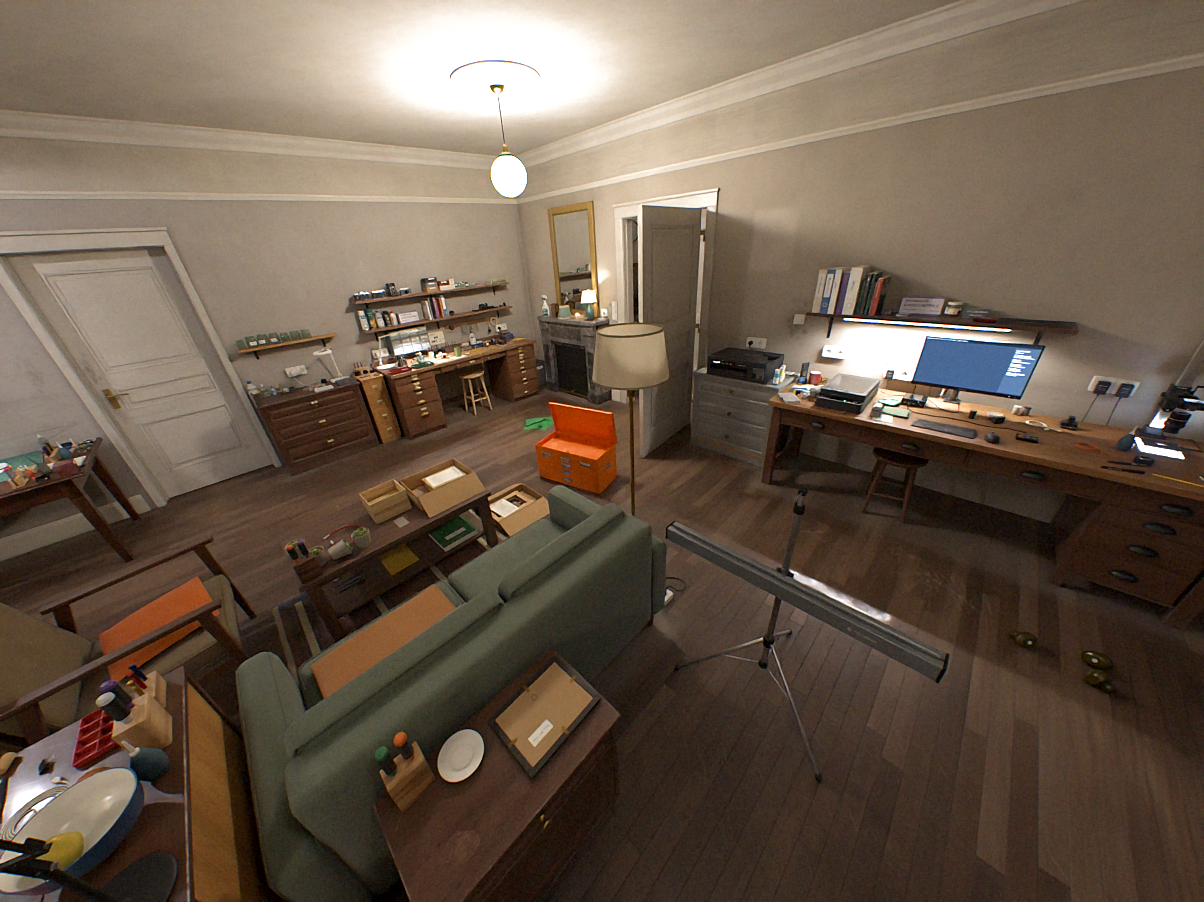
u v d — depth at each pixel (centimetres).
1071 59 187.1
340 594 223.0
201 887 78.3
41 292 277.4
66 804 80.8
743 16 201.9
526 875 103.2
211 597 192.3
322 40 195.4
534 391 544.9
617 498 314.4
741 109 293.7
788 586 136.3
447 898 81.5
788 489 310.2
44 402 286.0
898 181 247.7
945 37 211.3
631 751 156.4
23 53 181.4
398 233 420.4
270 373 377.3
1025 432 219.7
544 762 101.7
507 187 276.6
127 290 306.3
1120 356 210.2
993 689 167.4
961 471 280.0
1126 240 195.3
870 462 321.4
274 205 344.9
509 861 94.3
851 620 122.7
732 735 159.1
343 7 171.3
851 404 255.4
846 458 333.8
